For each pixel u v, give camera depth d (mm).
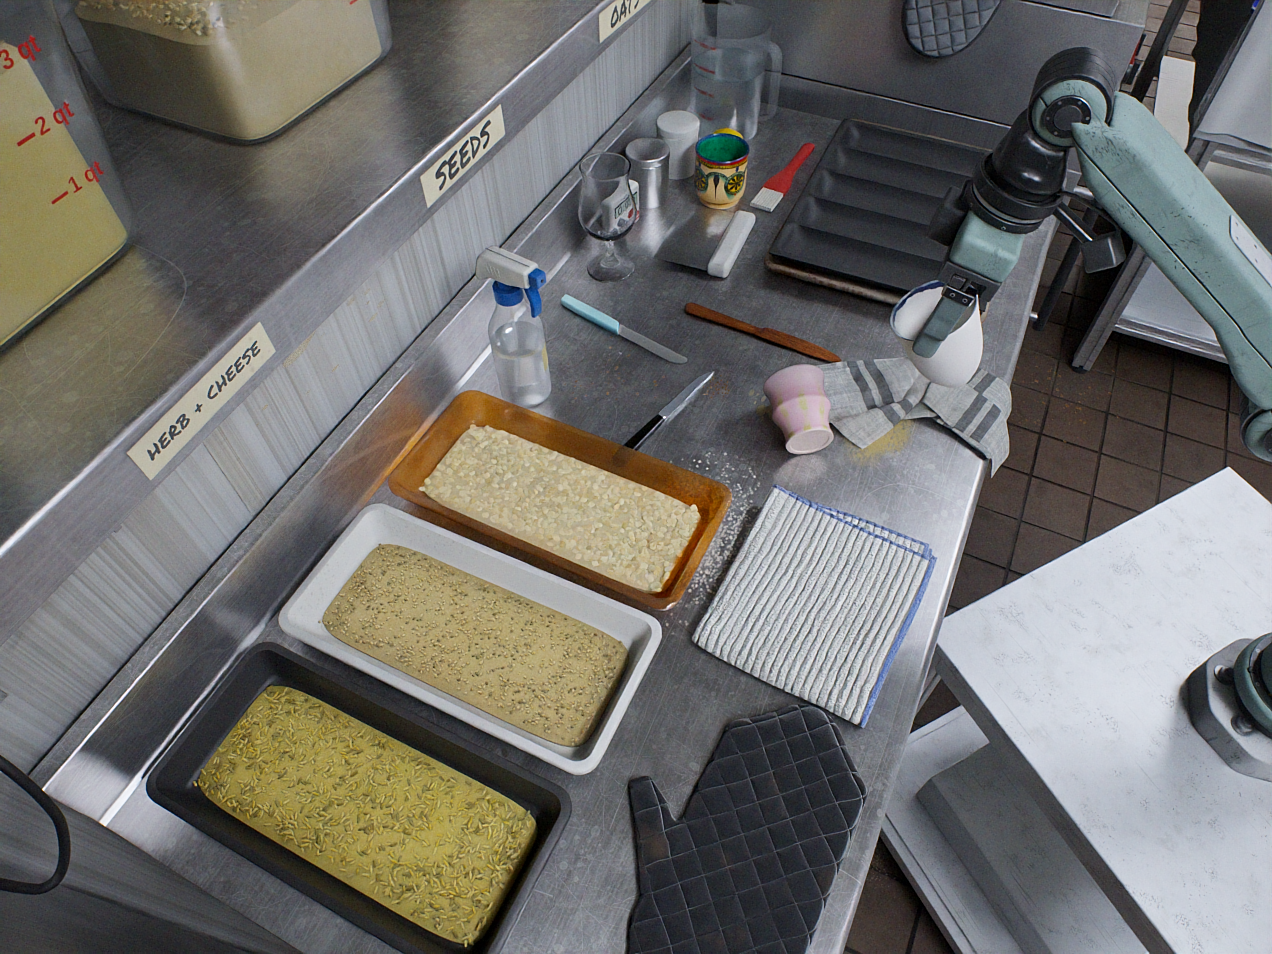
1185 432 2226
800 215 1296
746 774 794
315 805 779
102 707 747
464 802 780
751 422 1076
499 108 501
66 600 710
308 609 895
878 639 865
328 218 424
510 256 935
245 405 830
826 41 1455
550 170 1229
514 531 963
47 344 371
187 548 823
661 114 1429
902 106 1482
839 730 816
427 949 687
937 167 1363
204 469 809
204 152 464
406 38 542
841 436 1060
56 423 342
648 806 773
